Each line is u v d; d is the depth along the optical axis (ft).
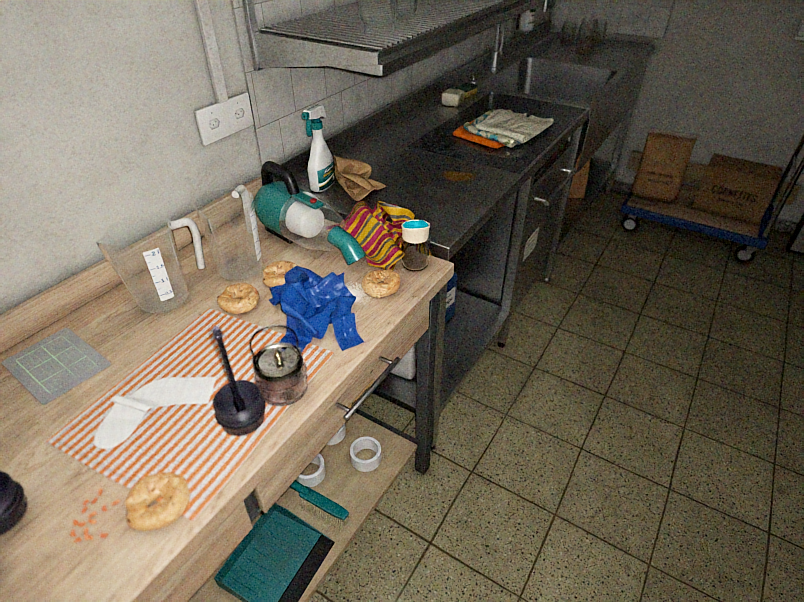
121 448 2.915
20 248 3.479
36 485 2.748
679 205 9.830
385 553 5.354
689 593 5.052
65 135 3.482
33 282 3.624
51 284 3.735
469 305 7.399
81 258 3.859
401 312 3.829
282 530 5.005
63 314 3.782
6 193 3.301
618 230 10.198
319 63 4.223
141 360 3.455
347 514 4.947
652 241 9.891
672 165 9.453
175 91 4.051
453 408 6.806
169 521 2.530
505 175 5.420
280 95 4.958
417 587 5.098
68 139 3.506
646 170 9.682
